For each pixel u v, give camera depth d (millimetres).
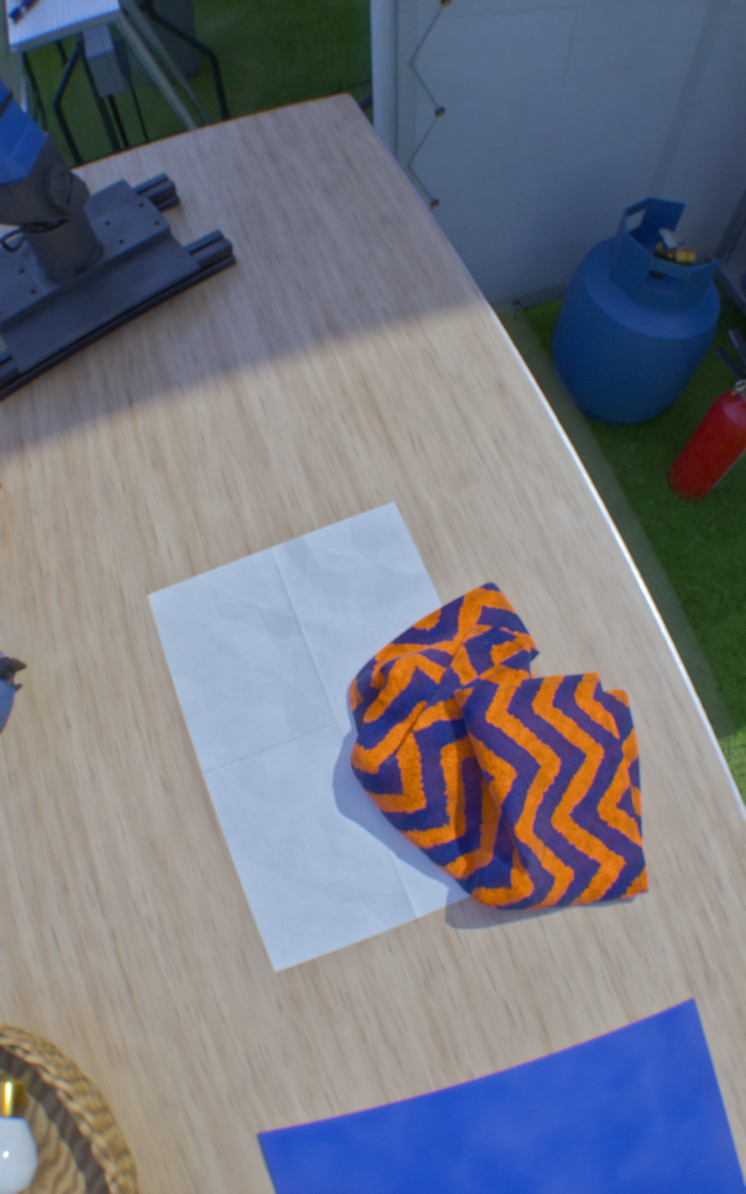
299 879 451
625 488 1402
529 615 513
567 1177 370
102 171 714
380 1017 418
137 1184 373
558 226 1325
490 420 573
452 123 1010
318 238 655
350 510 545
